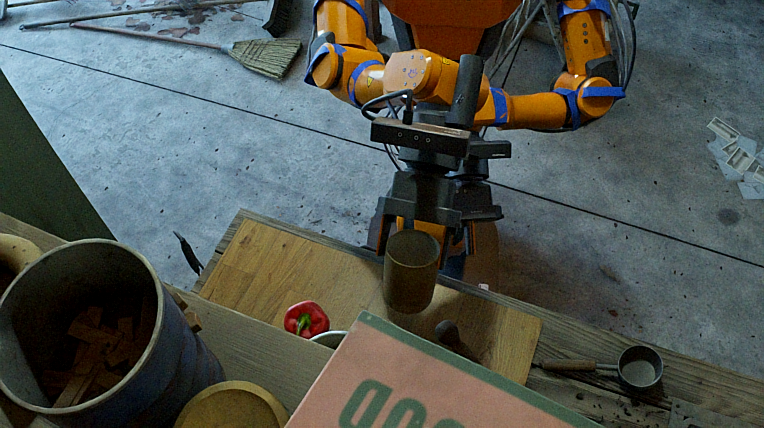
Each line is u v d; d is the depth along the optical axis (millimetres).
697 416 1017
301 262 1212
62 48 2957
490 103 1076
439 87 803
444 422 189
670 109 2615
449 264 2000
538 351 1100
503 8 1068
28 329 330
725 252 2194
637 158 2458
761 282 2117
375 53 1046
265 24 2838
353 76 984
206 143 2549
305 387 419
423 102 827
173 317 323
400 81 836
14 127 715
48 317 346
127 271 353
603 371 1074
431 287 873
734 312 2054
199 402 318
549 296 2113
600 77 1097
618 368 1038
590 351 1097
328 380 201
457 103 794
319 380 201
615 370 1046
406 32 1163
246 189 2405
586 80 1099
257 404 319
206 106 2674
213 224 2313
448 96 815
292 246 1234
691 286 2118
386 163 2464
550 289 2128
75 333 352
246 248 1233
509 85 2707
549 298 2109
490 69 2768
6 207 739
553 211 2316
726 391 1042
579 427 185
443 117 807
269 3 2932
